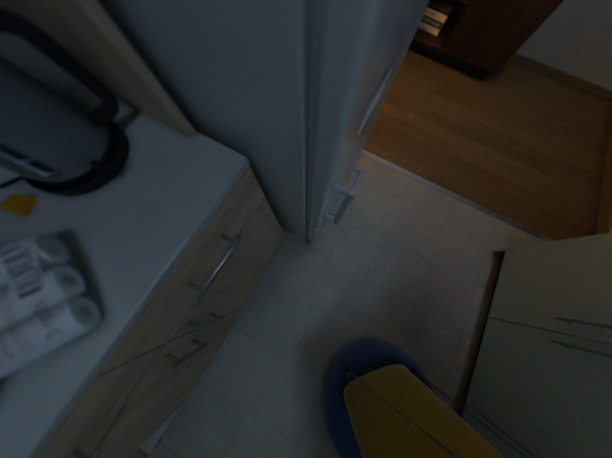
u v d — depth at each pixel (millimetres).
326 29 169
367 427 624
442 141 1508
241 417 1009
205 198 386
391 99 1594
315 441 996
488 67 1560
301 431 1004
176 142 415
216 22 213
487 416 873
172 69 328
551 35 1545
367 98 308
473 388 984
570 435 640
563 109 1643
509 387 851
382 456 518
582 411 642
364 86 240
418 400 654
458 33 1478
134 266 347
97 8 225
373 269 1233
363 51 174
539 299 910
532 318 898
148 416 612
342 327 1139
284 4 168
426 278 1232
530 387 788
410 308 1182
